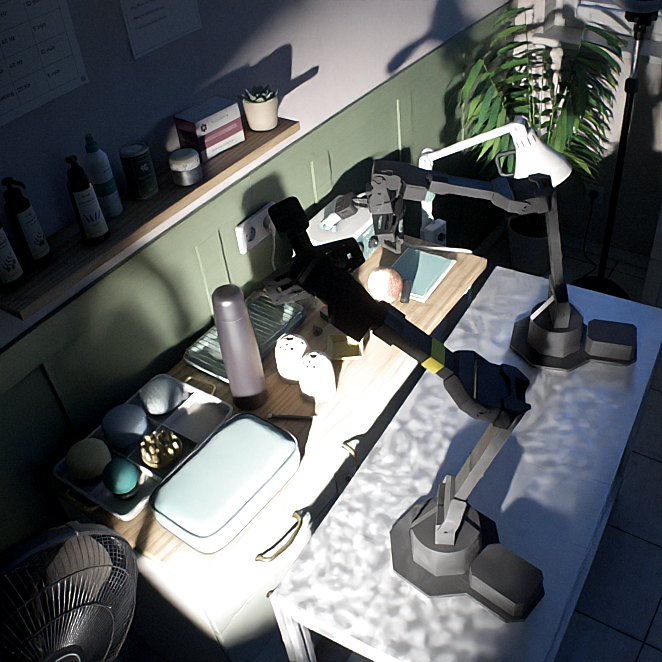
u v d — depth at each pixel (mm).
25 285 1244
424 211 2205
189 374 1727
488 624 1212
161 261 1641
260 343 1786
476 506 1400
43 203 1335
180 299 1753
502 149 2598
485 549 1265
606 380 1624
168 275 1690
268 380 1688
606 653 1897
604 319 1783
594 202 3163
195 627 1524
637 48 2299
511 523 1363
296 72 1832
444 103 2581
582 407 1569
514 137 1921
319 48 1877
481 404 1000
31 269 1282
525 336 1748
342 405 1607
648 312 1788
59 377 1496
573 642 1933
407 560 1314
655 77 2674
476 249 3309
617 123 2881
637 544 2145
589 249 3302
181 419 1612
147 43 1407
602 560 2117
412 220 2649
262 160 1839
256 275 1980
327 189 2115
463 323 1818
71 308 1464
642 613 1973
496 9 2692
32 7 1170
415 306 1848
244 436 1461
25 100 1224
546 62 2903
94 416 1620
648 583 2042
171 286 1711
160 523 1388
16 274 1229
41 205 1333
